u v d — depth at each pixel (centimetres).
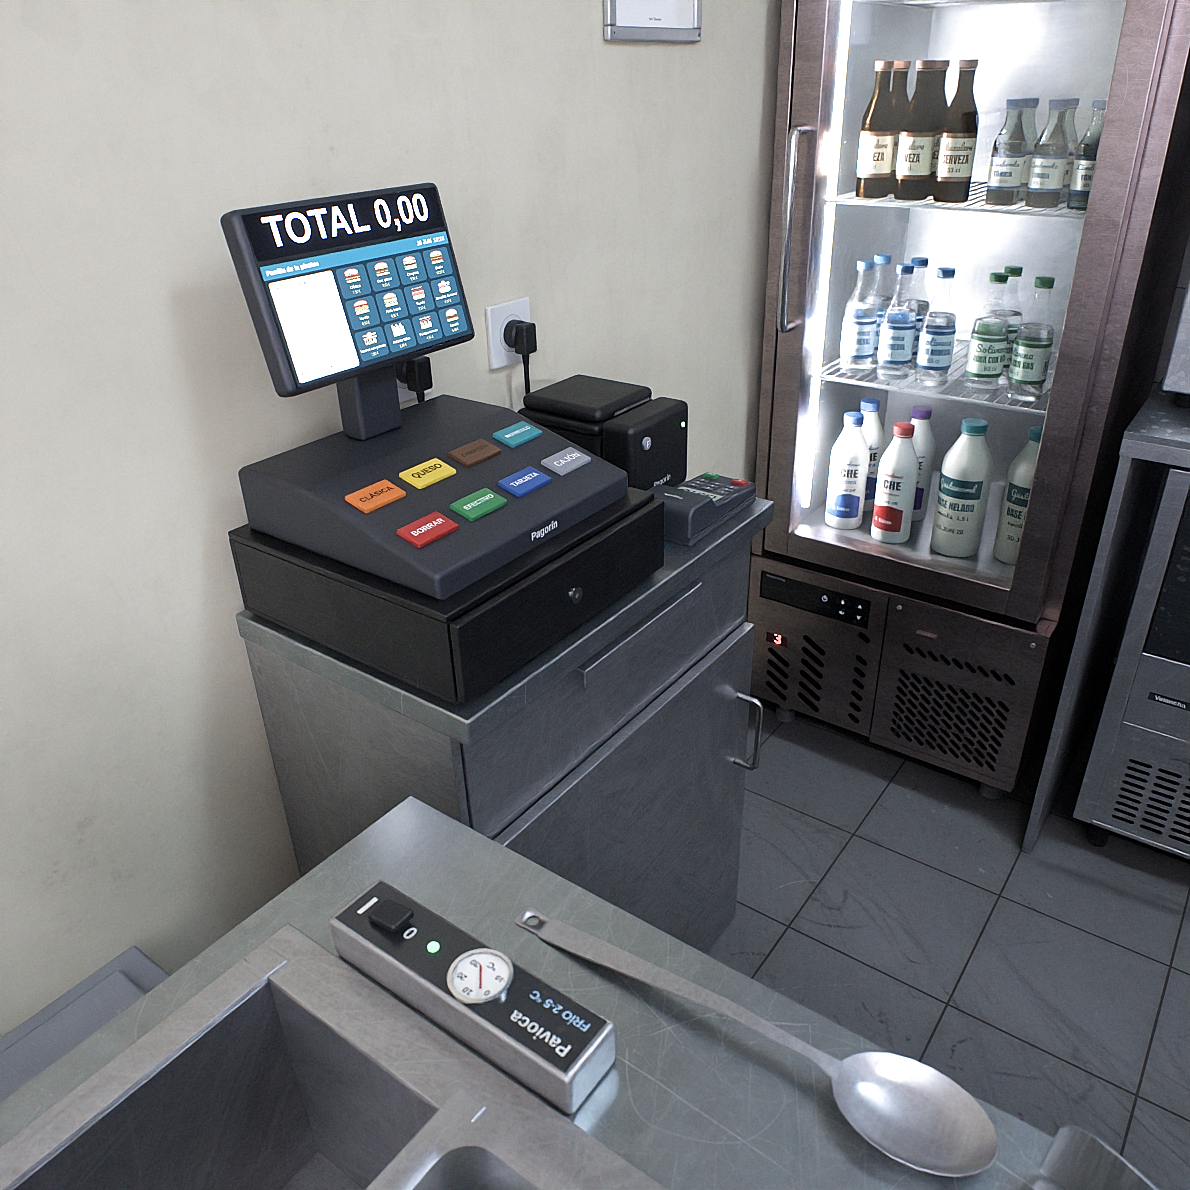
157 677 101.5
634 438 119.5
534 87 123.0
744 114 165.4
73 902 100.3
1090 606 165.6
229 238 85.7
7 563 85.7
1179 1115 143.7
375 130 105.1
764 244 183.5
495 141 120.1
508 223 125.9
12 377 81.8
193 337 94.5
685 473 132.2
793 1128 52.4
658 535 106.7
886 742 206.2
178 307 92.3
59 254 82.2
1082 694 191.8
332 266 92.3
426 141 111.3
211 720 108.7
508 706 90.9
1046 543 168.8
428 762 93.8
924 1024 159.3
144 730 101.9
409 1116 56.9
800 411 188.6
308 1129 69.4
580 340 145.1
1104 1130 142.1
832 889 186.4
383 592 87.4
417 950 59.6
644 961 61.2
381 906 62.0
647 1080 55.2
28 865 95.0
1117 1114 144.3
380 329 97.1
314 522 92.1
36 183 79.2
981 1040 156.3
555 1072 52.2
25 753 91.8
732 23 155.0
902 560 187.7
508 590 88.3
